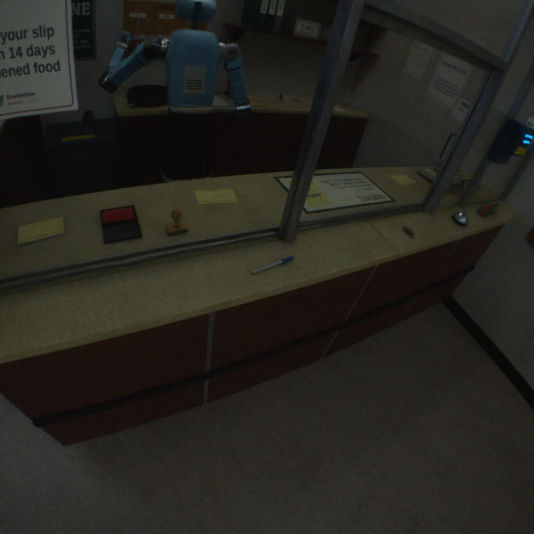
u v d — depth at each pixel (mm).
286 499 1193
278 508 1158
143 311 696
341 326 1421
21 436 1114
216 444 1327
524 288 1718
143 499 1081
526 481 1315
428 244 1142
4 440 1074
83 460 1130
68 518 939
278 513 1142
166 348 902
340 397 1617
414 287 1608
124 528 975
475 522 1152
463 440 1498
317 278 900
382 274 1265
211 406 1459
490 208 1495
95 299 689
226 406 1475
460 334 2110
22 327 588
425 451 1435
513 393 1777
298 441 1404
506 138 1114
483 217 1452
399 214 1257
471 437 1516
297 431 1441
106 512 1002
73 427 992
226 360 1139
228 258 877
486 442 1497
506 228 1774
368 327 1683
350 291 1223
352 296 1268
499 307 1898
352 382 1697
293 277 871
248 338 1094
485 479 1328
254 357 1223
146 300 720
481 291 2012
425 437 1496
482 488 1289
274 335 1174
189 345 948
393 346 1934
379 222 1175
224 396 1404
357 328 1597
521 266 1719
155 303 719
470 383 1800
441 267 1622
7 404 1193
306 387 1631
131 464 1175
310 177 825
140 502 1068
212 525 1062
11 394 710
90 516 972
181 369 1034
